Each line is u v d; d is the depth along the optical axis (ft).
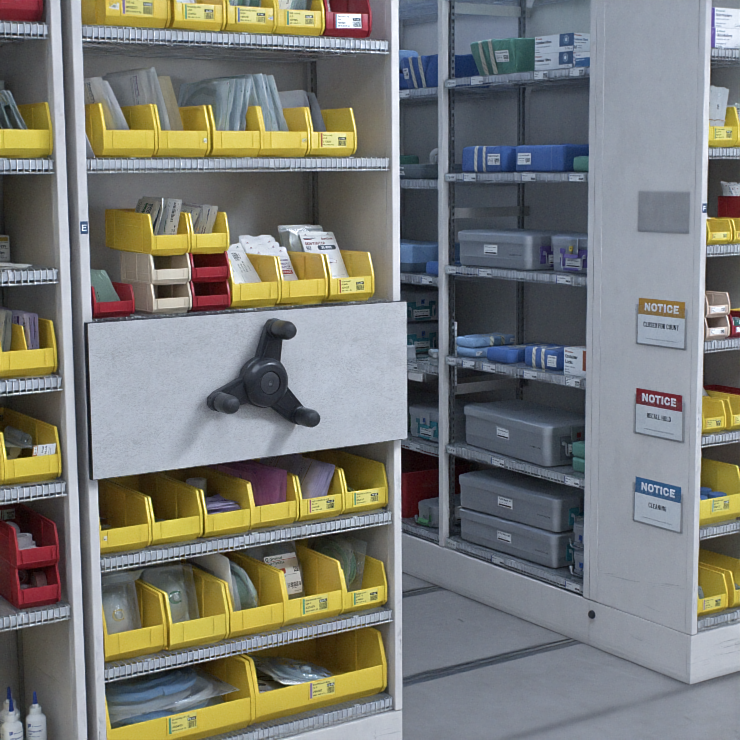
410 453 21.945
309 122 12.325
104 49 12.714
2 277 10.933
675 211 15.189
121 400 11.451
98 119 11.367
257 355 11.991
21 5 10.838
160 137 11.558
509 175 17.446
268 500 12.681
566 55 16.690
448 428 19.028
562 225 18.889
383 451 13.303
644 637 16.113
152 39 12.330
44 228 11.476
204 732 12.413
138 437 11.568
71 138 11.180
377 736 13.347
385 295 12.990
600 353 16.331
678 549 15.565
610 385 16.237
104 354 11.329
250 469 12.772
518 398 19.736
